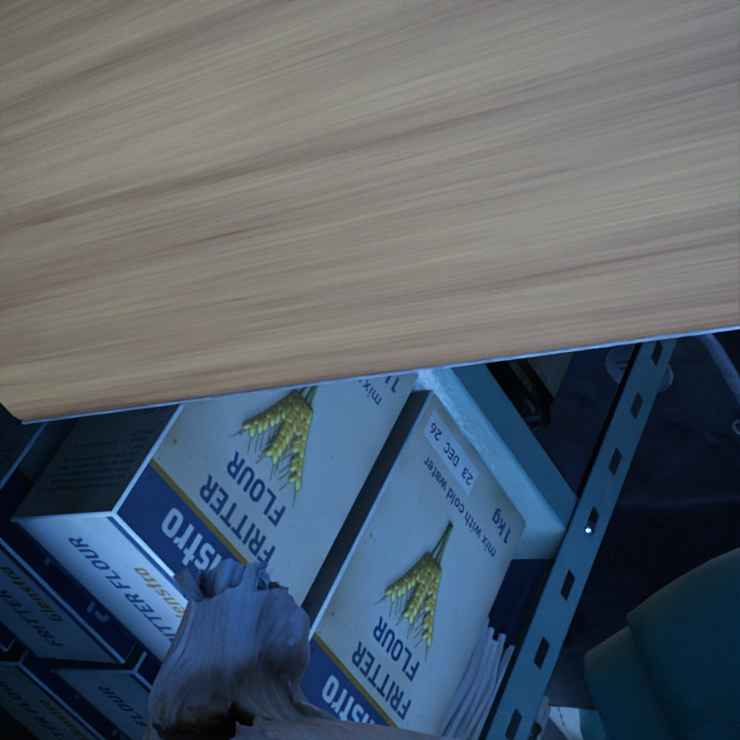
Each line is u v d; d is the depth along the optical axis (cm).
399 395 80.1
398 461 79.2
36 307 40.6
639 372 96.1
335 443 75.6
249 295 36.0
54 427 74.2
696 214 28.1
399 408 80.0
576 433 155.9
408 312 34.0
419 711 78.8
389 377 79.6
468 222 30.8
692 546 152.3
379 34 27.9
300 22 28.5
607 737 6.8
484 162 29.3
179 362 39.7
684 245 28.8
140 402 42.3
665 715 6.6
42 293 39.9
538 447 86.6
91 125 33.5
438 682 80.4
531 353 33.6
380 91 29.0
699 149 26.9
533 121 28.0
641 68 26.0
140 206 35.1
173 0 29.4
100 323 39.8
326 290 34.6
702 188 27.5
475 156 29.3
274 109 30.7
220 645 8.8
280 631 8.8
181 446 67.2
